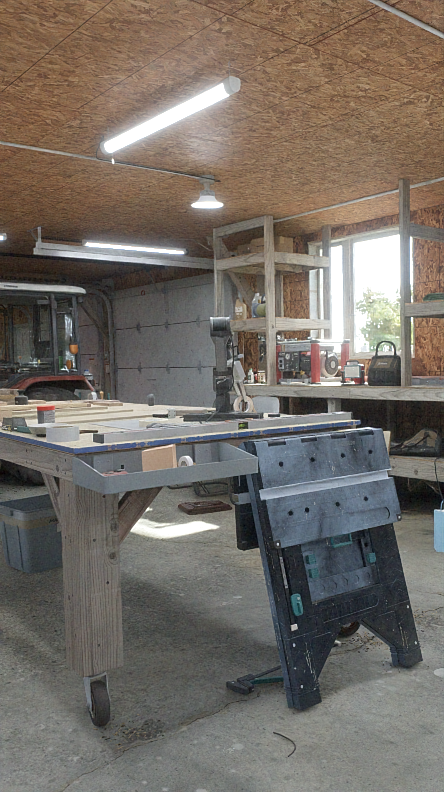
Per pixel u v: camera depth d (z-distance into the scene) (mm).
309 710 2401
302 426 2749
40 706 2478
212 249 8166
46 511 4088
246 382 6739
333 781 1994
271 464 2493
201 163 4627
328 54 3023
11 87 3292
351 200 5809
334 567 2618
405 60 3104
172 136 4062
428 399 5060
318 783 1986
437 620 3191
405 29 2810
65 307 11466
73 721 2368
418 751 2135
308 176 5024
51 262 8857
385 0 2579
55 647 2995
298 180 5128
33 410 3555
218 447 2554
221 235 6793
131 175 4877
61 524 2359
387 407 6368
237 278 7497
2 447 2856
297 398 7554
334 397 5761
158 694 2546
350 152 4468
